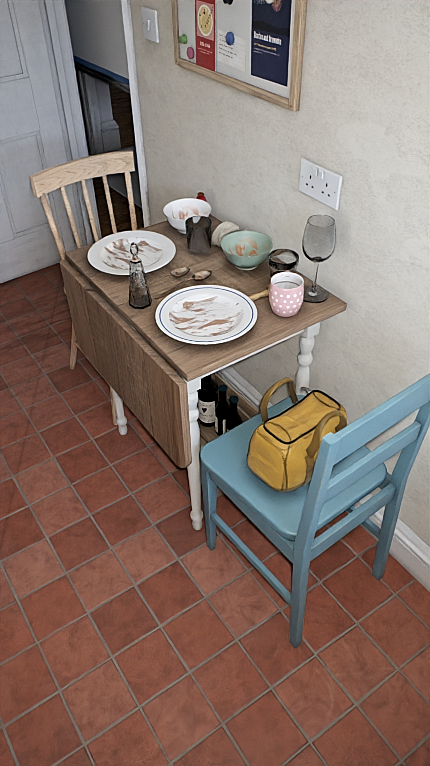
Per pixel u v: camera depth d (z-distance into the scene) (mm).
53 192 2985
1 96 2601
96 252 1764
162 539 1921
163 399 1506
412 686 1569
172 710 1536
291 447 1390
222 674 1600
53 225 2083
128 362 1628
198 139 1887
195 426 1618
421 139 1203
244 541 1907
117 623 1713
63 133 2897
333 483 1238
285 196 1635
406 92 1190
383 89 1233
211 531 1812
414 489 1664
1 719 1530
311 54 1358
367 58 1236
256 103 1585
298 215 1621
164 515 1989
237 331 1457
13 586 1807
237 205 1848
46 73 2664
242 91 1614
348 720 1509
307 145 1485
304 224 1614
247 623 1704
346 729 1494
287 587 1786
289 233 1685
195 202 1913
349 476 1263
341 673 1596
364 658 1624
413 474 1642
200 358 1417
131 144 4528
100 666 1623
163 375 1438
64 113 2841
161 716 1526
